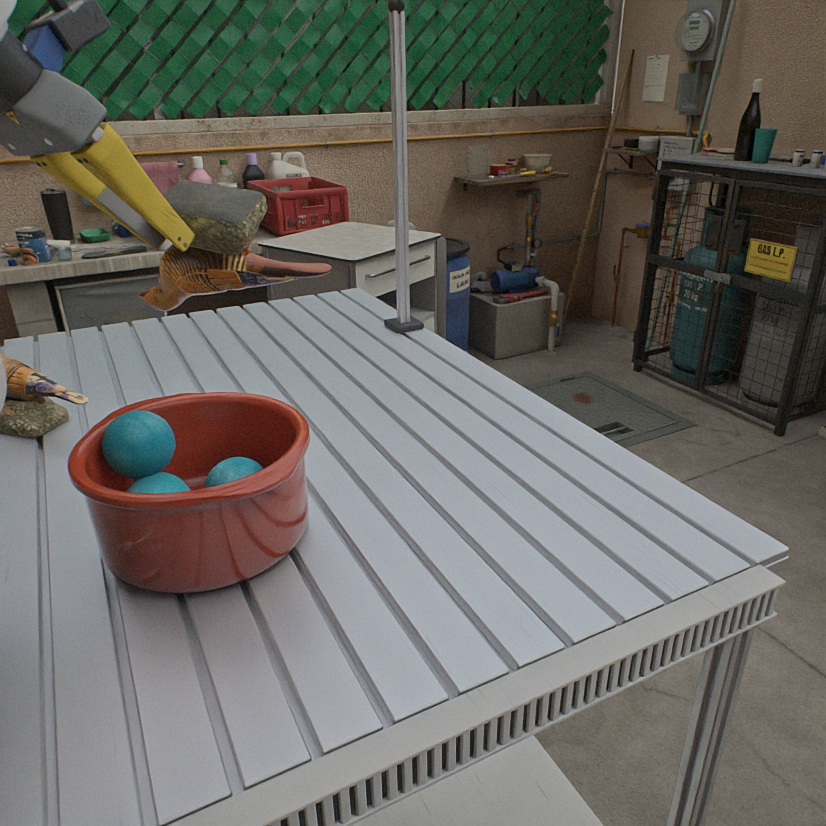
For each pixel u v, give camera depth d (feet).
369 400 3.431
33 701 1.787
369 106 11.099
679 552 2.301
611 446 2.967
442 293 8.213
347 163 10.514
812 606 6.299
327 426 3.179
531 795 3.887
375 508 2.563
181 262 2.113
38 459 3.019
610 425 9.673
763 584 2.167
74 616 2.068
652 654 1.998
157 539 2.014
